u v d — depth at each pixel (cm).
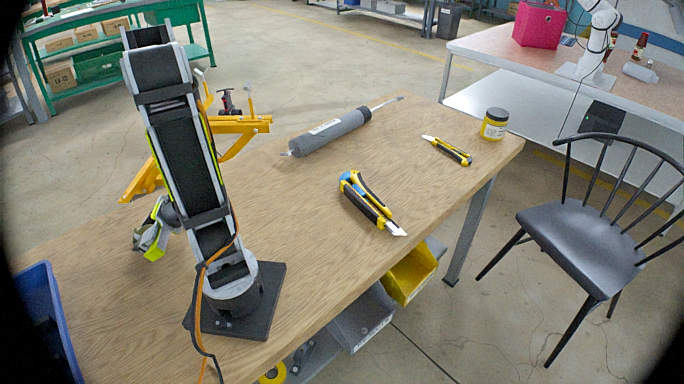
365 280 57.8
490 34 243.6
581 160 188.9
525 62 191.4
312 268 59.3
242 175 80.9
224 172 81.6
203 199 45.6
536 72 183.7
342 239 65.0
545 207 122.7
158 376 42.1
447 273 142.5
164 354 44.9
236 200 73.4
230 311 47.9
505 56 199.0
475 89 270.6
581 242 108.8
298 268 59.2
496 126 93.9
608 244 108.1
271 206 72.2
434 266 127.7
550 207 122.9
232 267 47.0
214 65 362.0
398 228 66.0
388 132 99.8
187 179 43.1
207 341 47.2
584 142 206.1
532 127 220.0
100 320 47.9
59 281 52.8
